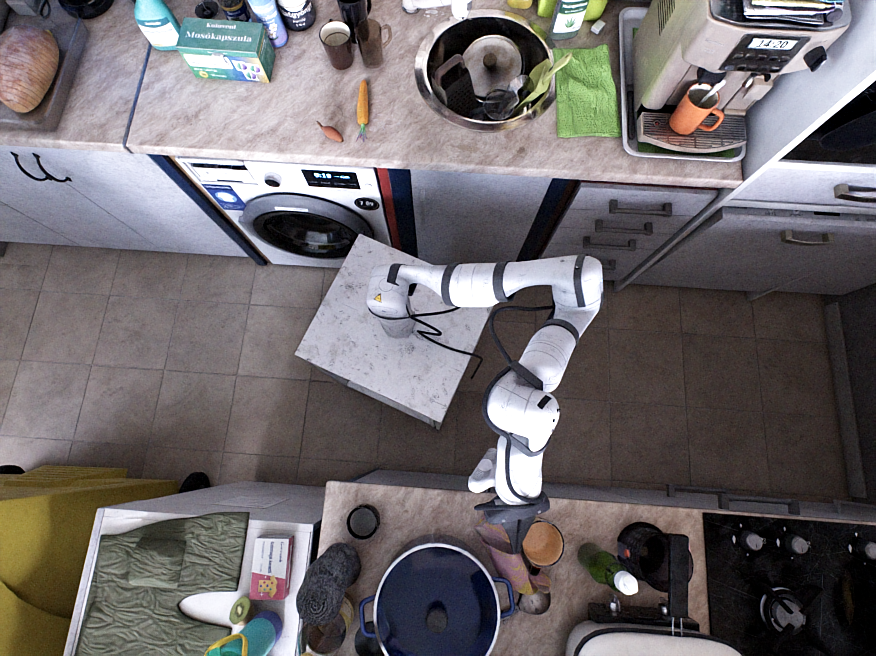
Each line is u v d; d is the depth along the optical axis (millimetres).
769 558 985
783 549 989
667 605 902
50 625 1138
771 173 1178
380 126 1259
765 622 954
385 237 1760
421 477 1571
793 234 1409
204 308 2100
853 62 901
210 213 1659
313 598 786
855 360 1909
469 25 1357
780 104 1098
